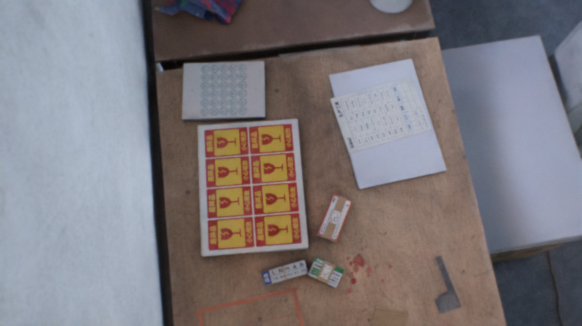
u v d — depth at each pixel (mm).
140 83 1312
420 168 1304
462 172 1312
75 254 768
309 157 1322
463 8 2300
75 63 873
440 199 1293
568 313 1946
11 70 647
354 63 1394
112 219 956
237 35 1417
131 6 1325
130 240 1050
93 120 925
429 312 1219
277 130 1310
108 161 978
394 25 1426
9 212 598
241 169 1282
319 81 1380
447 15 2291
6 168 604
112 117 1039
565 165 1579
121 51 1172
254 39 1414
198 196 1294
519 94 1643
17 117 647
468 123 1616
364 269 1246
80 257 785
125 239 1018
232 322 1212
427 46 1408
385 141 1323
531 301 1957
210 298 1227
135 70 1278
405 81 1368
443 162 1308
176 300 1226
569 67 1684
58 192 738
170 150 1327
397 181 1305
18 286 596
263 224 1245
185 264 1248
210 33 1419
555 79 1774
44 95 734
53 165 733
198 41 1412
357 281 1238
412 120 1338
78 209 802
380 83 1367
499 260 1942
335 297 1228
